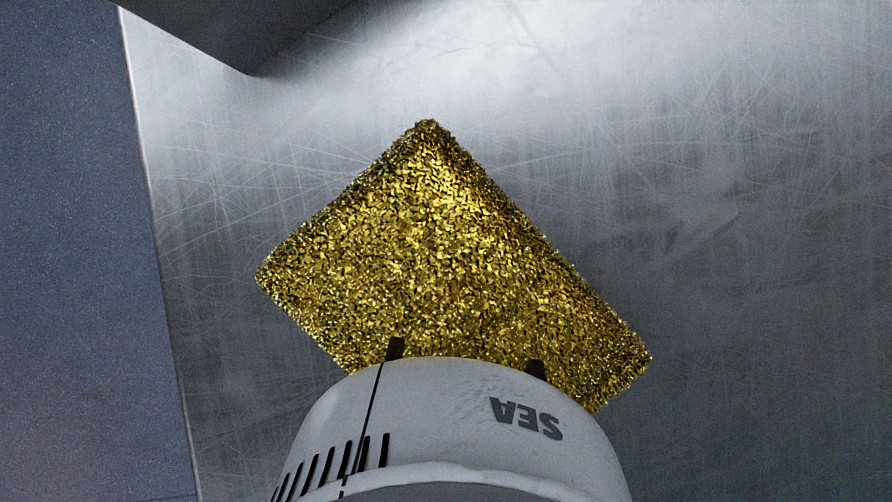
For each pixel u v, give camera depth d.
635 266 0.216
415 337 0.197
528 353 0.199
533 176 0.212
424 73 0.207
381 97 0.208
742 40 0.209
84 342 1.106
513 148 0.211
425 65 0.207
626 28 0.207
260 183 0.210
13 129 1.063
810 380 0.223
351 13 0.205
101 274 1.094
